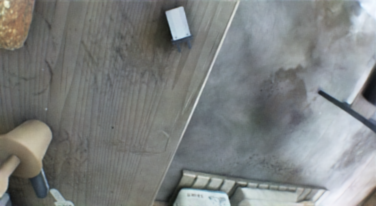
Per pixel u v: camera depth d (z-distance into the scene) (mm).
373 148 1903
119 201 478
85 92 332
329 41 1229
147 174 439
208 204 1480
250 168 1730
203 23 299
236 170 1720
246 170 1736
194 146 1530
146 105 356
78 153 393
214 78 1277
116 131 376
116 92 338
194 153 1565
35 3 255
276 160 1724
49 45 287
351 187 2244
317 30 1185
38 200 457
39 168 295
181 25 280
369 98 1038
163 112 366
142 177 442
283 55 1248
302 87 1382
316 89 1404
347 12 1138
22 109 333
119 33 293
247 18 1116
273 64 1272
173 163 1595
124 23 287
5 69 294
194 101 362
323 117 1548
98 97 339
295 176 1887
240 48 1199
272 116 1476
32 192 441
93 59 307
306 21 1151
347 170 2011
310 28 1175
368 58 1324
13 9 211
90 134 373
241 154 1630
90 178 430
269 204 1573
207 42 314
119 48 304
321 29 1184
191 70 333
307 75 1338
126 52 308
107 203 478
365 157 1956
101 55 305
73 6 266
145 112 362
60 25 276
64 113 346
